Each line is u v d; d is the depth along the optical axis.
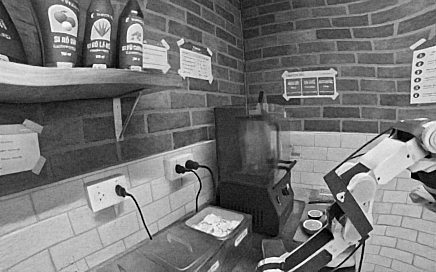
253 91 1.205
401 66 0.702
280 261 0.352
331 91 0.950
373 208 0.889
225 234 0.553
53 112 0.361
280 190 0.741
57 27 0.254
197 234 0.519
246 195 0.715
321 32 0.907
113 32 0.478
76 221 0.411
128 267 0.365
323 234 0.313
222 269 0.469
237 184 0.734
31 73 0.195
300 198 0.961
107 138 0.506
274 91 1.132
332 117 0.973
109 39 0.366
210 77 0.902
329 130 0.995
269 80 1.134
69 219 0.395
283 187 0.772
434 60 0.642
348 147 0.947
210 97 0.914
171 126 0.716
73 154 0.418
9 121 0.288
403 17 0.670
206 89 0.886
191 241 0.482
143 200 0.616
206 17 0.852
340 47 0.870
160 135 0.675
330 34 0.881
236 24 1.105
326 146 1.016
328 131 1.000
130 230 0.567
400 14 0.672
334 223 0.276
